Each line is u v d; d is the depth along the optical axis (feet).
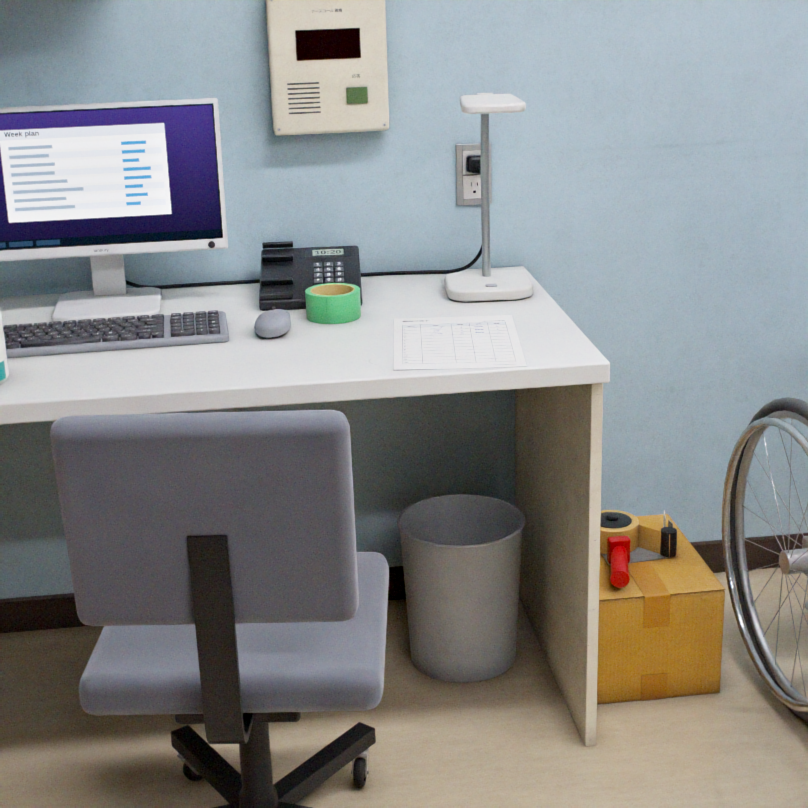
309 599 5.854
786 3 8.921
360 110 8.635
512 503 9.831
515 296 8.395
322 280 8.513
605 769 7.910
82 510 5.681
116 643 6.504
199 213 8.339
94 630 9.647
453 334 7.772
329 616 5.894
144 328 7.832
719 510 10.055
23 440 9.232
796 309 9.620
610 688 8.525
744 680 8.774
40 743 8.333
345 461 5.595
